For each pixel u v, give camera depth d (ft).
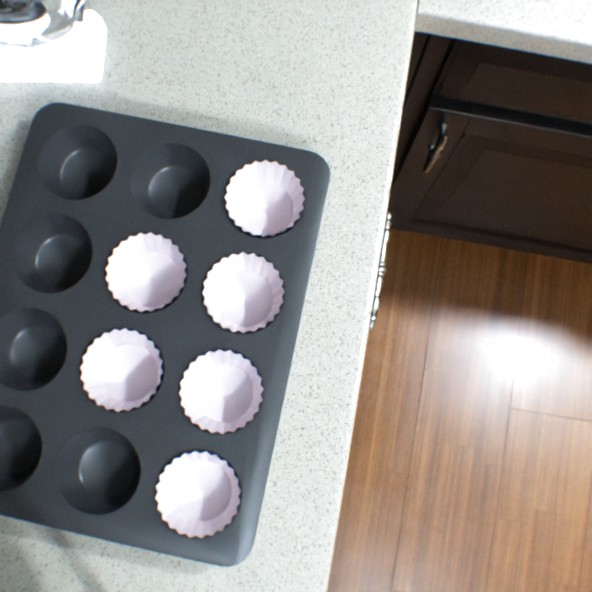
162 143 2.070
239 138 2.074
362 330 2.085
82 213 2.028
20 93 2.204
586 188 3.555
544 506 4.908
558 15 2.277
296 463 2.015
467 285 5.180
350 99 2.213
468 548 4.853
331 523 1.987
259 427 1.929
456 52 2.602
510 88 2.726
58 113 2.082
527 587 4.810
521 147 3.267
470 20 2.276
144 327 1.973
